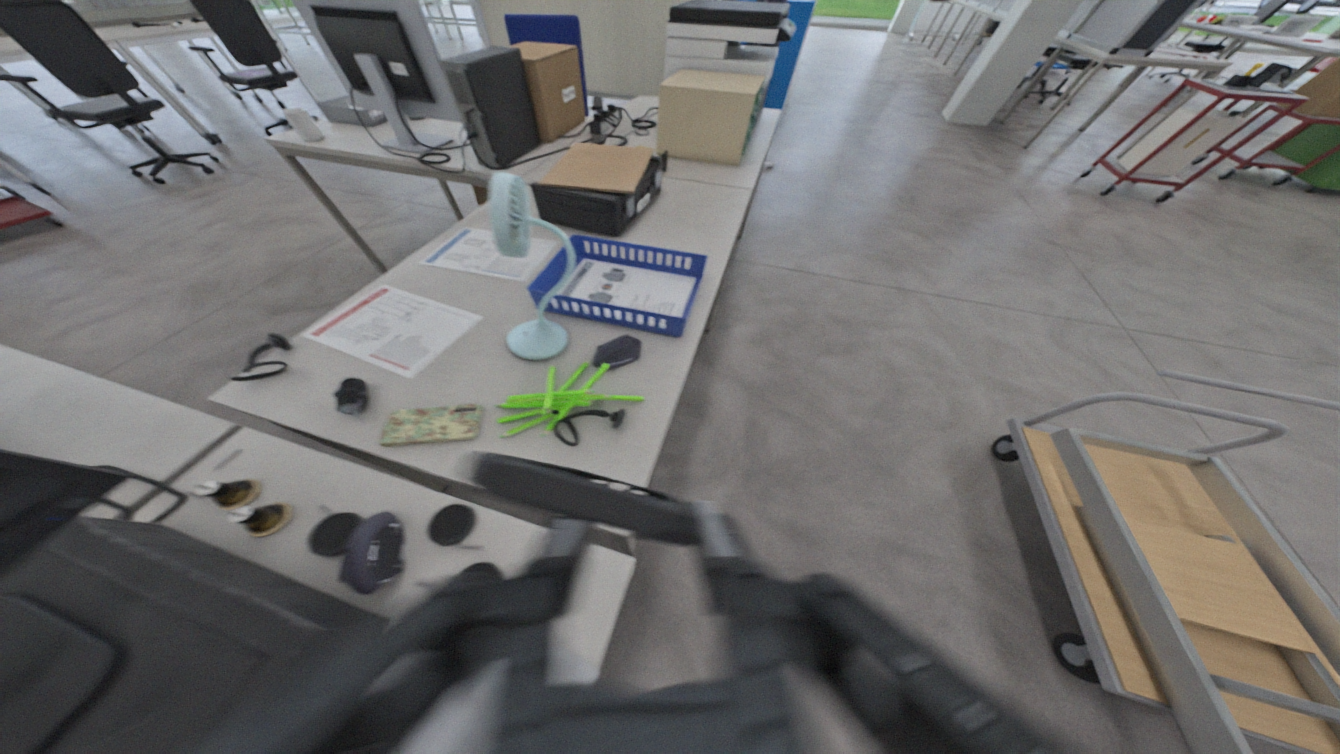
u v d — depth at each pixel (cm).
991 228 244.5
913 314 184.1
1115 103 468.3
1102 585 89.4
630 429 54.6
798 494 121.7
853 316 182.2
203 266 200.0
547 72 119.1
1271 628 79.7
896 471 127.7
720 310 183.4
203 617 31.2
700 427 138.1
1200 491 105.8
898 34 849.9
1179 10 261.2
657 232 92.9
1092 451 113.8
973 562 108.9
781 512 117.6
